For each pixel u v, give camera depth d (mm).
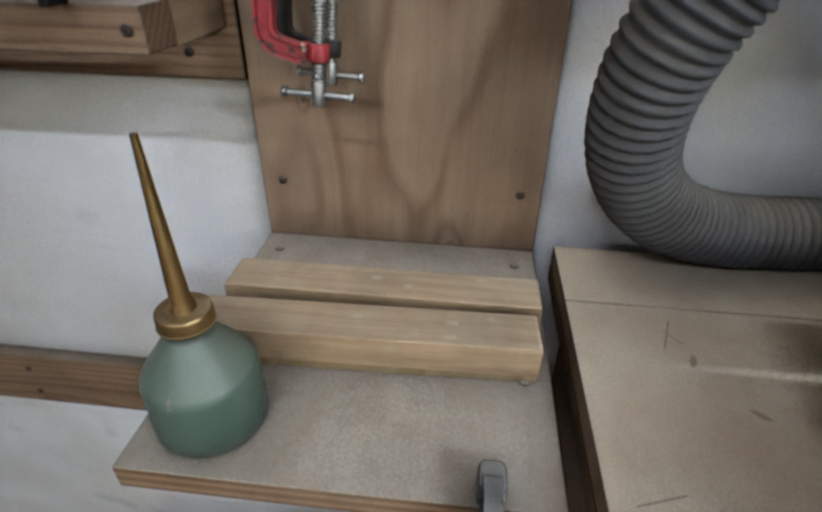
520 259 507
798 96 436
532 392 363
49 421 788
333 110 461
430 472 308
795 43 414
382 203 508
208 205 549
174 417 287
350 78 399
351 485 299
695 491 279
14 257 614
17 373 702
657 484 283
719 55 276
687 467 292
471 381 370
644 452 300
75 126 513
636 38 285
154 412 291
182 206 553
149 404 289
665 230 396
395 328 368
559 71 426
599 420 319
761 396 339
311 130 473
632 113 308
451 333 365
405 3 408
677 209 379
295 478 301
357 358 368
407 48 427
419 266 491
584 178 495
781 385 348
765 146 462
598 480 290
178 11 358
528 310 394
